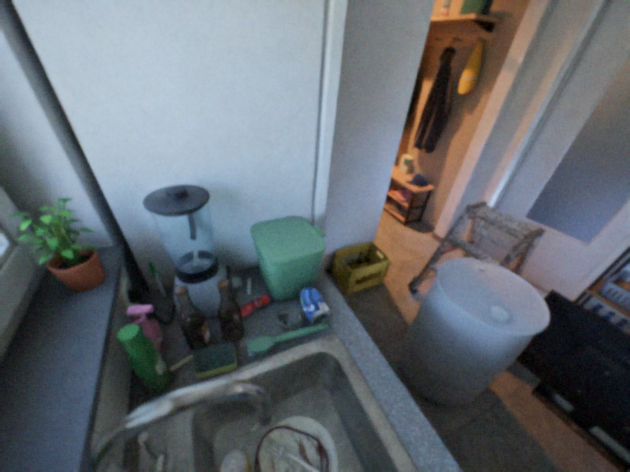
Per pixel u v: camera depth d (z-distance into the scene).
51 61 0.489
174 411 0.271
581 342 1.355
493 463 1.283
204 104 0.628
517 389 1.582
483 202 1.860
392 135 1.724
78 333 0.508
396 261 2.487
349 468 0.653
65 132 0.595
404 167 3.015
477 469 1.260
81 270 0.556
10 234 0.521
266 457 0.649
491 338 1.084
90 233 0.683
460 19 1.962
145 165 0.651
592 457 1.328
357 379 0.659
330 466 0.642
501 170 2.158
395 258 2.523
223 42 0.577
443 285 1.220
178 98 0.601
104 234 0.698
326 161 0.860
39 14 0.453
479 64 2.101
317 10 0.614
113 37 0.504
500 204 2.337
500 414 1.464
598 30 1.600
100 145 0.591
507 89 1.925
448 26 2.323
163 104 0.596
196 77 0.592
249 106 0.671
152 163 0.654
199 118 0.641
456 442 1.343
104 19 0.486
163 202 0.581
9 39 0.459
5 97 0.488
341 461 0.663
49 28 0.466
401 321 1.931
